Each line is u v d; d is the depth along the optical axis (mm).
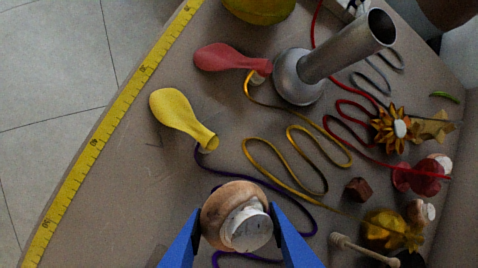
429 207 367
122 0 1125
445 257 380
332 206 345
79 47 1042
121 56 1103
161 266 111
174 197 275
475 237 350
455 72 581
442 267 375
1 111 904
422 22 563
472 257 336
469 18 504
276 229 142
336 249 340
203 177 288
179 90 289
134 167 264
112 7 1106
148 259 258
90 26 1065
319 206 337
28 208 910
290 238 127
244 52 322
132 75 272
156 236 264
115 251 248
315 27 367
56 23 1013
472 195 392
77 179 242
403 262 354
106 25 1090
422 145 426
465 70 554
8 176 893
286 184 324
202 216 151
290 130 334
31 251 218
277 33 343
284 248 130
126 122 265
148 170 268
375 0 425
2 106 907
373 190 374
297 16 358
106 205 250
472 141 441
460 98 492
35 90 963
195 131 259
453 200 422
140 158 267
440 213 430
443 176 322
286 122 333
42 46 985
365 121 382
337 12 376
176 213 274
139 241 257
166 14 1193
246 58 294
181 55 294
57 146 977
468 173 419
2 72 914
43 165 950
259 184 311
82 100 1029
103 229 246
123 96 266
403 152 406
